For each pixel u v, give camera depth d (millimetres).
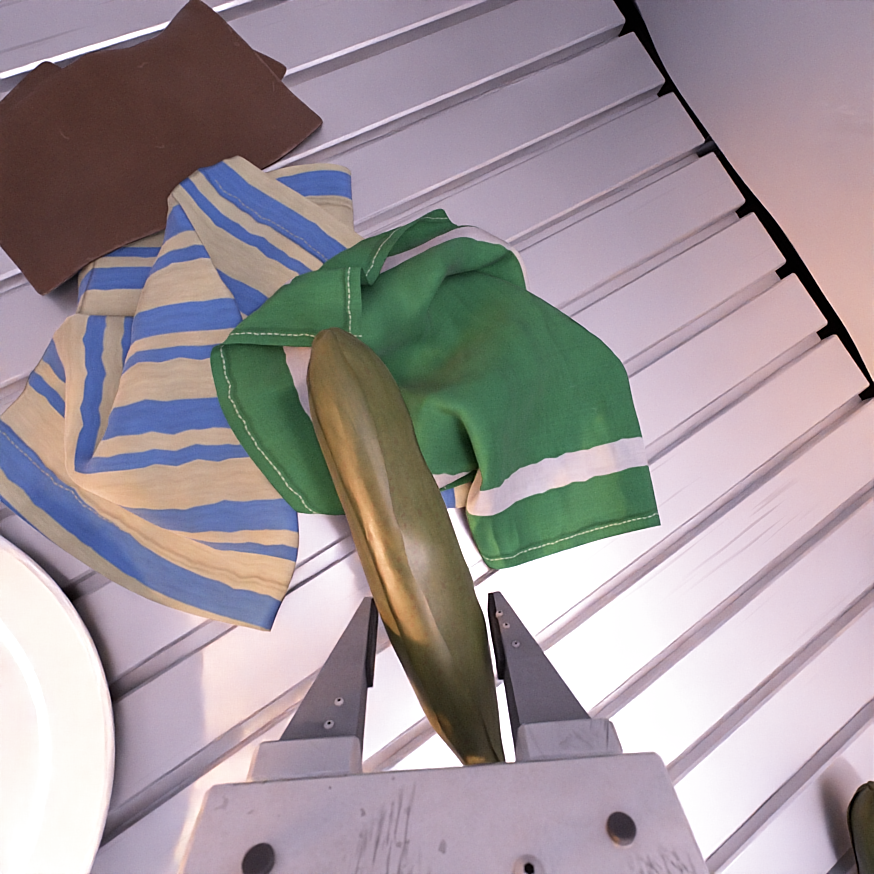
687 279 363
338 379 187
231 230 295
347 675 166
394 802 120
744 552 338
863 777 329
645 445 337
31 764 246
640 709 309
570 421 322
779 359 381
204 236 291
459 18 370
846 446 365
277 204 299
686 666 319
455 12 364
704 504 338
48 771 245
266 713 283
